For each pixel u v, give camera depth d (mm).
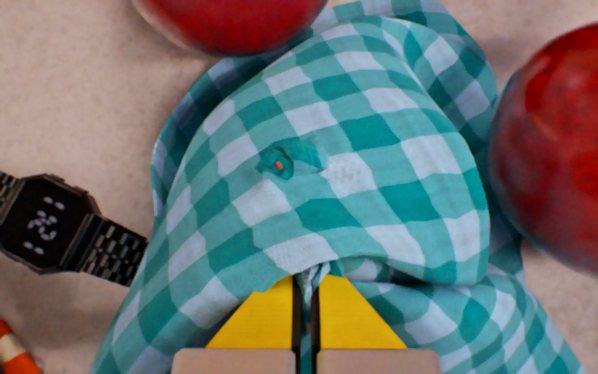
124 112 278
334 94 184
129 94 280
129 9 287
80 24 288
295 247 140
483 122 255
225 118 192
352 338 126
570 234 189
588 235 185
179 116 259
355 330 128
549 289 246
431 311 164
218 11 213
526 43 266
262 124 179
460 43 255
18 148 280
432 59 245
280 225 149
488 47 267
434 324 165
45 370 261
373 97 180
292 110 180
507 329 195
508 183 201
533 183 191
